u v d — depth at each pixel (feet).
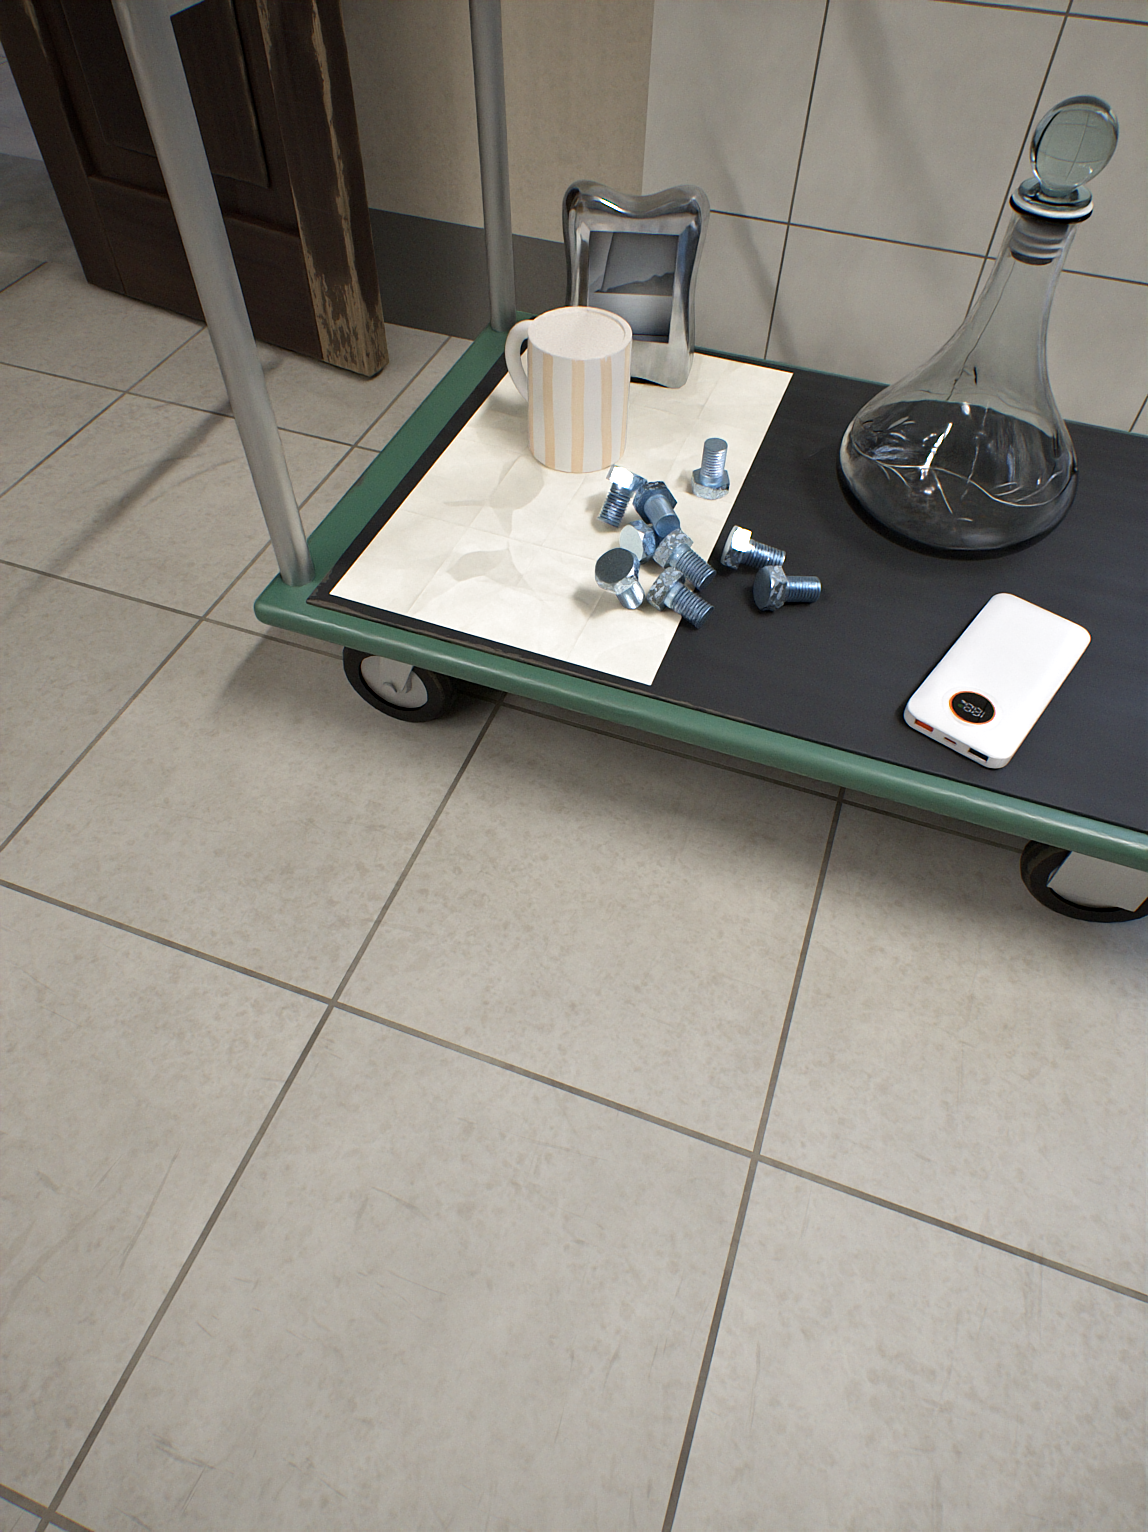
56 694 2.838
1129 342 3.284
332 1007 2.252
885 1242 1.961
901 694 2.202
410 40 3.361
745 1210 1.994
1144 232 3.045
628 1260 1.932
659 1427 1.762
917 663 2.265
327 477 3.514
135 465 3.537
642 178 3.430
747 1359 1.830
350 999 2.265
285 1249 1.933
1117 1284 1.921
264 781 2.655
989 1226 1.983
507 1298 1.886
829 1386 1.806
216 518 3.357
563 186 3.542
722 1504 1.694
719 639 2.302
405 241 3.906
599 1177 2.029
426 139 3.586
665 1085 2.152
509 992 2.283
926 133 3.051
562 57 3.241
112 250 4.087
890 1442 1.754
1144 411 3.426
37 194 4.911
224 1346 1.828
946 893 2.473
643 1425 1.763
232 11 3.118
